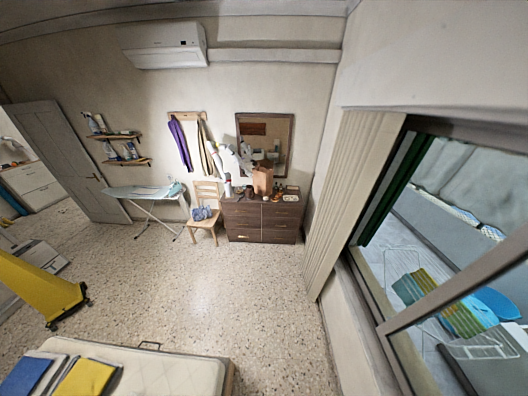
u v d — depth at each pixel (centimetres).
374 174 73.3
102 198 237.8
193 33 117.6
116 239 239.0
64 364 75.1
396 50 52.3
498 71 26.5
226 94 158.5
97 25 126.4
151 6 116.8
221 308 160.4
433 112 43.6
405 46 48.4
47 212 294.6
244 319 152.3
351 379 96.9
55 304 133.7
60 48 135.8
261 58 135.6
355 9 107.7
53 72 147.8
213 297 169.7
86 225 265.0
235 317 153.6
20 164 267.2
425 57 41.6
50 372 69.6
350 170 90.2
